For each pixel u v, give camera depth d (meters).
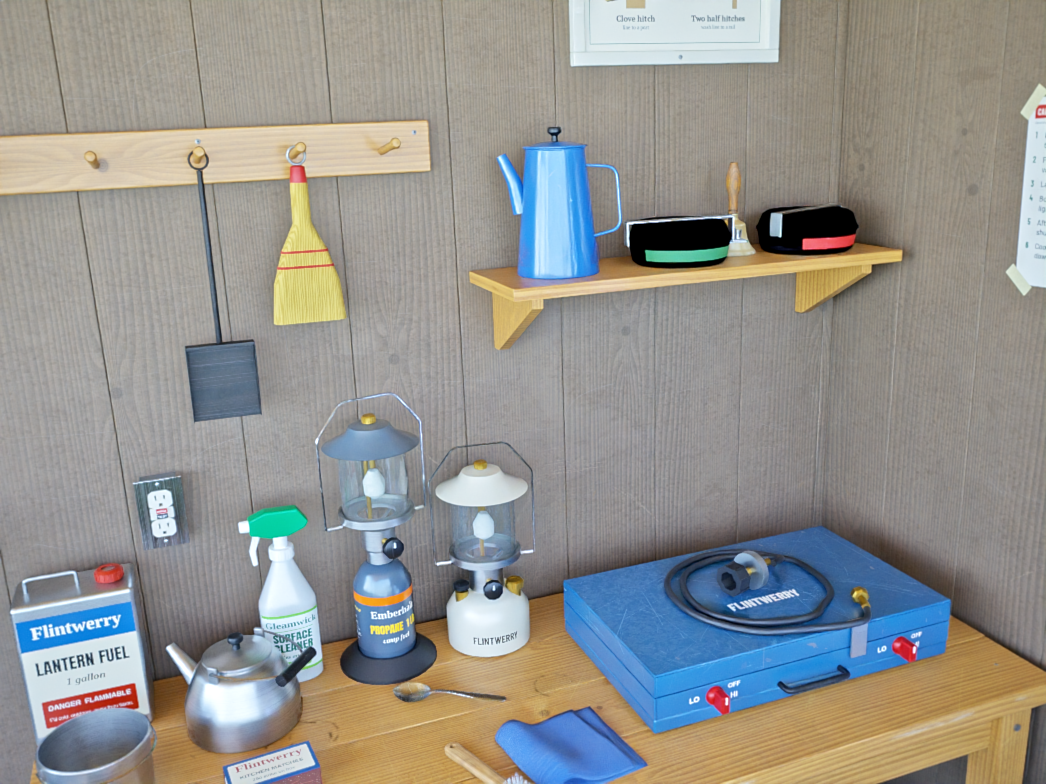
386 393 1.538
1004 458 1.591
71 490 1.509
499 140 1.617
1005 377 1.567
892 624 1.527
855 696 1.492
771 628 1.474
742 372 1.906
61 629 1.408
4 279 1.404
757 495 1.994
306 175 1.500
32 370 1.447
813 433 2.007
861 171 1.819
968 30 1.545
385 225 1.583
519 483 1.623
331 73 1.496
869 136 1.786
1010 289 1.535
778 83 1.778
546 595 1.869
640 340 1.806
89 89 1.384
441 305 1.651
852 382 1.923
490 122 1.604
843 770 1.450
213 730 1.401
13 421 1.455
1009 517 1.597
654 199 1.746
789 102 1.796
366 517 1.697
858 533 1.967
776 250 1.698
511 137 1.623
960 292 1.632
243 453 1.591
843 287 1.780
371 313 1.611
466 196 1.620
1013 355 1.546
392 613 1.578
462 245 1.638
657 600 1.595
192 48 1.418
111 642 1.439
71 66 1.369
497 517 1.789
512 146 1.627
